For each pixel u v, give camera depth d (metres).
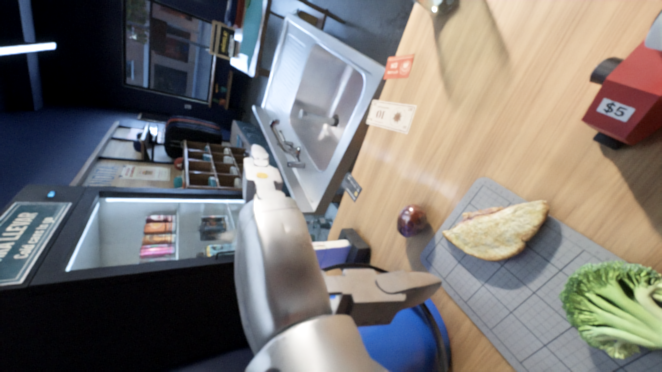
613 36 0.311
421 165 0.537
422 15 0.557
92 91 4.468
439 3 0.514
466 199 0.448
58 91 4.267
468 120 0.457
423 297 0.170
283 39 1.411
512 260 0.384
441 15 0.517
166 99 5.039
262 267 0.121
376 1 2.079
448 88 0.494
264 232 0.132
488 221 0.393
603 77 0.256
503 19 0.417
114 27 4.218
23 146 2.667
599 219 0.312
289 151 1.119
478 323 0.420
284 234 0.134
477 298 0.423
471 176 0.447
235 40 2.926
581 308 0.289
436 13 0.527
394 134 0.607
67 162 2.646
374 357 0.358
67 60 4.145
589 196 0.320
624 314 0.261
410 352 0.398
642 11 0.292
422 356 0.411
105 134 3.501
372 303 0.143
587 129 0.325
